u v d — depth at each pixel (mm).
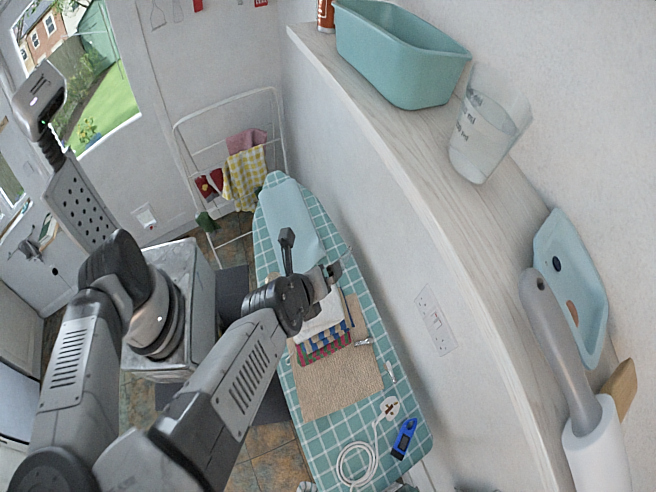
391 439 534
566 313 124
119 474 69
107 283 206
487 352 373
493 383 365
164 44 840
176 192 1574
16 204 507
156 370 348
